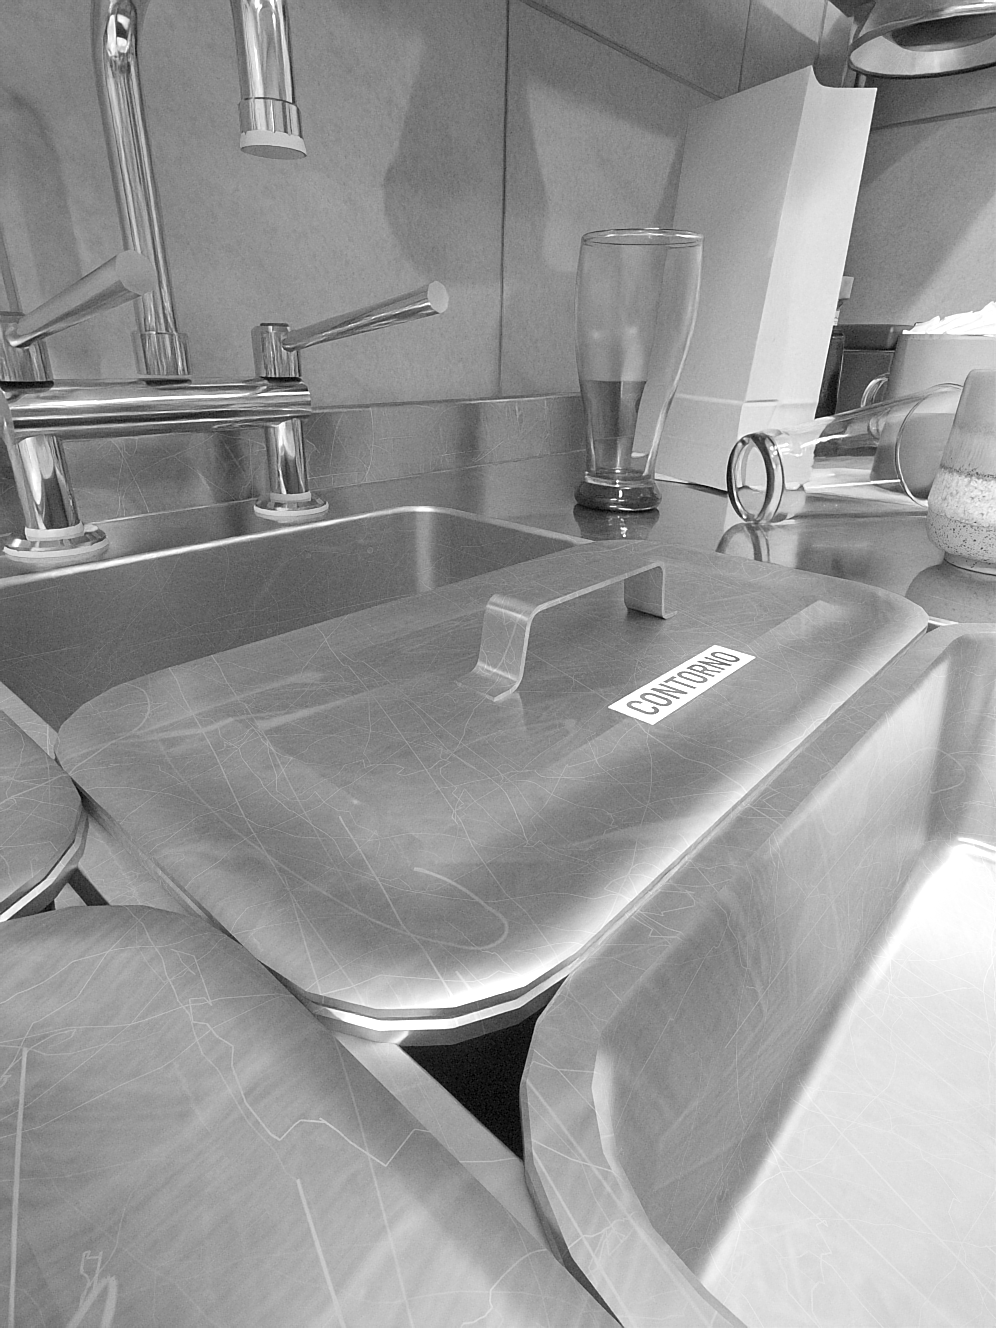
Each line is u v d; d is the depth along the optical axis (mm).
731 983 167
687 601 321
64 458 393
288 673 250
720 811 179
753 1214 192
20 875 152
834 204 542
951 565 413
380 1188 98
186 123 453
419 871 159
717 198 567
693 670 253
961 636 301
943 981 263
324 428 562
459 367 672
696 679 246
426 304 367
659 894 156
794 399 588
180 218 465
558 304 746
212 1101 110
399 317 384
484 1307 87
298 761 194
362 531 503
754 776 193
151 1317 87
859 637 288
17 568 369
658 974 139
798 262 553
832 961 236
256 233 503
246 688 239
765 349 557
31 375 366
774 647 281
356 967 132
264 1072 113
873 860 254
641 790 190
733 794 185
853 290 1023
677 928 148
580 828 174
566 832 173
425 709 223
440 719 217
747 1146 201
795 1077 223
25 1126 107
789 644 285
